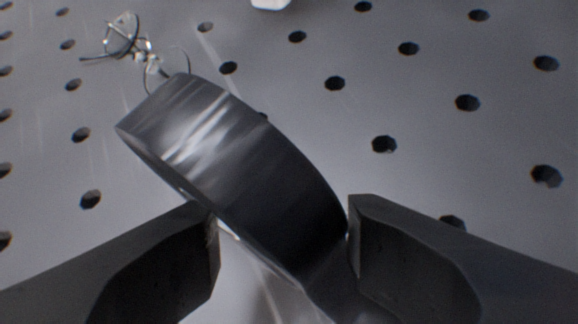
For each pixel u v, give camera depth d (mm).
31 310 56
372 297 98
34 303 58
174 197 175
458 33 202
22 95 239
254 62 218
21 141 215
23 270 168
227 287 147
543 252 134
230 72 230
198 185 80
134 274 73
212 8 256
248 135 85
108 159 196
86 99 225
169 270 86
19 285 64
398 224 88
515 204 146
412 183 158
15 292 62
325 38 219
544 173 157
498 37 196
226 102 88
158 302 82
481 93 178
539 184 161
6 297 60
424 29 208
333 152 174
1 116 235
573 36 187
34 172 200
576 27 190
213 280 106
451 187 154
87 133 218
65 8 292
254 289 145
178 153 82
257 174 84
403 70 194
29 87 242
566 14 196
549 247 135
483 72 184
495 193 150
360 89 192
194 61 228
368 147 172
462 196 151
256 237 83
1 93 244
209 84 92
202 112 87
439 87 184
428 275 77
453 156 162
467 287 61
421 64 194
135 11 270
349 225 114
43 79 244
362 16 224
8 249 175
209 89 91
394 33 211
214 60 225
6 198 193
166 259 85
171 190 178
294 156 88
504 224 142
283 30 229
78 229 175
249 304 142
